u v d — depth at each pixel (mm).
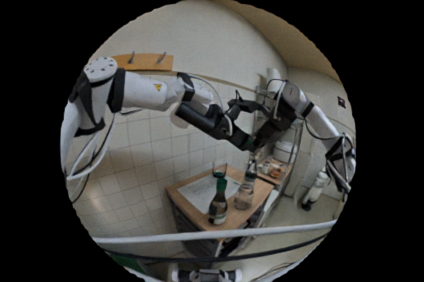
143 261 577
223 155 868
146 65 354
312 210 1214
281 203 1574
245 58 747
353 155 89
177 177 646
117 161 402
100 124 153
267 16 377
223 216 370
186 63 481
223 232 67
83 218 218
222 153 853
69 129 59
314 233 745
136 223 513
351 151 101
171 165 600
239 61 713
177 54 433
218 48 562
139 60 324
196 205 489
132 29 209
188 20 358
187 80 236
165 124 519
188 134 620
